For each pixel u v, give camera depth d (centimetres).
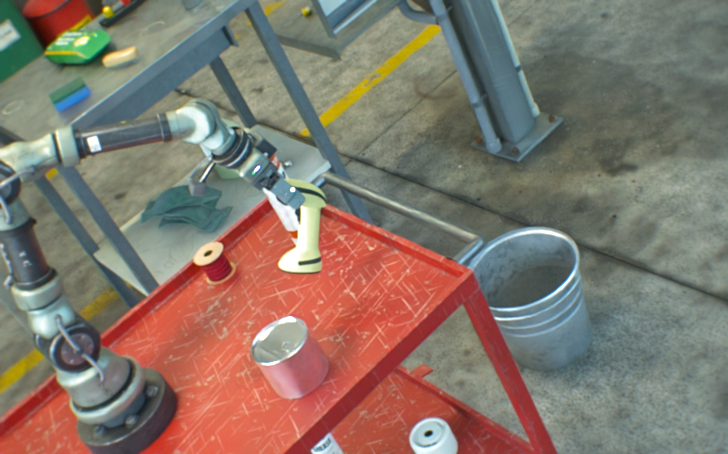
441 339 280.3
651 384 242.3
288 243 209.2
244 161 168.0
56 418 196.2
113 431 179.2
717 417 229.1
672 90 323.0
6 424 198.2
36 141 158.0
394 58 409.8
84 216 412.4
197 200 309.0
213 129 163.3
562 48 366.3
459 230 187.1
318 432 165.2
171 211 314.7
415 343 172.8
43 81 288.9
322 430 165.6
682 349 246.4
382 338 176.9
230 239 216.5
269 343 173.8
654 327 254.6
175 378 191.0
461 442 224.7
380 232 194.9
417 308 179.1
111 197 415.6
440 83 381.5
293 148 327.0
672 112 314.9
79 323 170.6
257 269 206.7
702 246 268.7
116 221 399.4
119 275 314.6
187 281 212.9
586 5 381.7
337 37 300.8
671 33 346.5
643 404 238.9
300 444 163.6
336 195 353.1
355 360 175.4
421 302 179.8
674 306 257.2
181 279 212.1
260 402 177.0
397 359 171.3
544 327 245.9
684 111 313.0
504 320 246.5
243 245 215.1
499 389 259.0
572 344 252.6
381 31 431.8
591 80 344.4
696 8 351.7
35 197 441.9
